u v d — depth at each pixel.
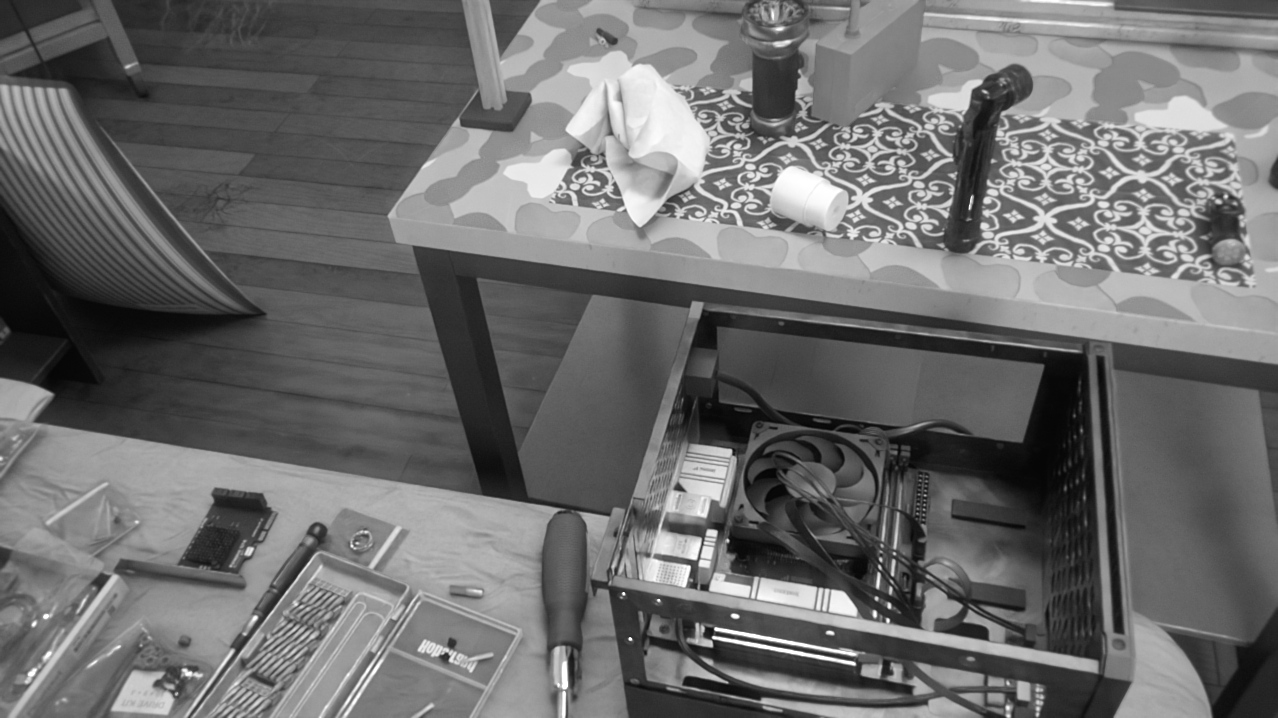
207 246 2.217
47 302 1.806
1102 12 1.116
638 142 1.003
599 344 1.580
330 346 1.971
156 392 1.925
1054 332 0.885
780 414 0.775
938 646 0.537
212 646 0.908
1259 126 1.006
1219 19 1.086
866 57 1.029
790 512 0.667
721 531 0.748
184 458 1.063
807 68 1.146
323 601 0.914
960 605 0.701
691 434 0.775
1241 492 1.304
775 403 1.304
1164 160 0.981
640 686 0.651
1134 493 1.316
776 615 0.556
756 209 0.982
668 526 0.729
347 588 0.926
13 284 1.794
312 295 2.077
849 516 0.699
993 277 0.892
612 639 0.880
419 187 1.053
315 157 2.416
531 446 1.453
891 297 0.910
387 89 2.598
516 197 1.028
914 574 0.691
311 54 2.753
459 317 1.113
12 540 1.007
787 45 0.975
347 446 1.794
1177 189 0.951
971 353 0.698
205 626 0.923
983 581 0.712
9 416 1.729
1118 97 1.059
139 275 1.834
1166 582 1.227
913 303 0.908
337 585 0.928
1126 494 1.316
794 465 0.729
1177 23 1.108
